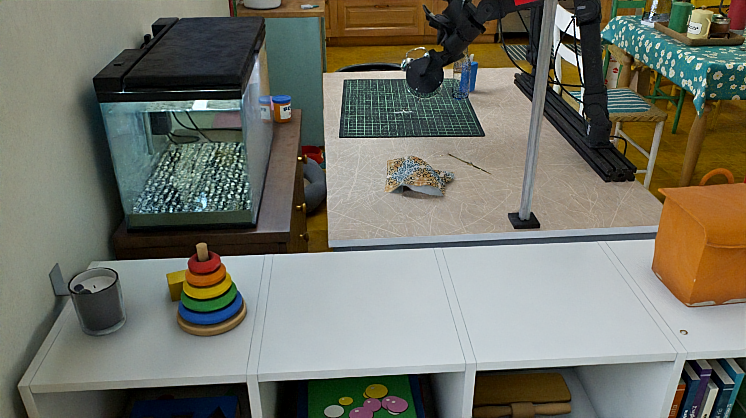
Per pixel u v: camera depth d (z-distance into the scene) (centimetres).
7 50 106.2
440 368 103.8
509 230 143.3
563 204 154.2
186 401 130.1
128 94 132.2
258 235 148.1
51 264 119.6
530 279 124.6
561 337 109.2
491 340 108.6
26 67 112.6
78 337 109.8
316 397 125.7
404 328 111.5
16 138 108.1
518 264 129.3
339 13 571.6
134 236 146.5
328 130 198.3
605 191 160.2
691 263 113.2
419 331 110.8
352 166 174.4
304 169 327.2
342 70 301.2
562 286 122.4
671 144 378.8
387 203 155.1
